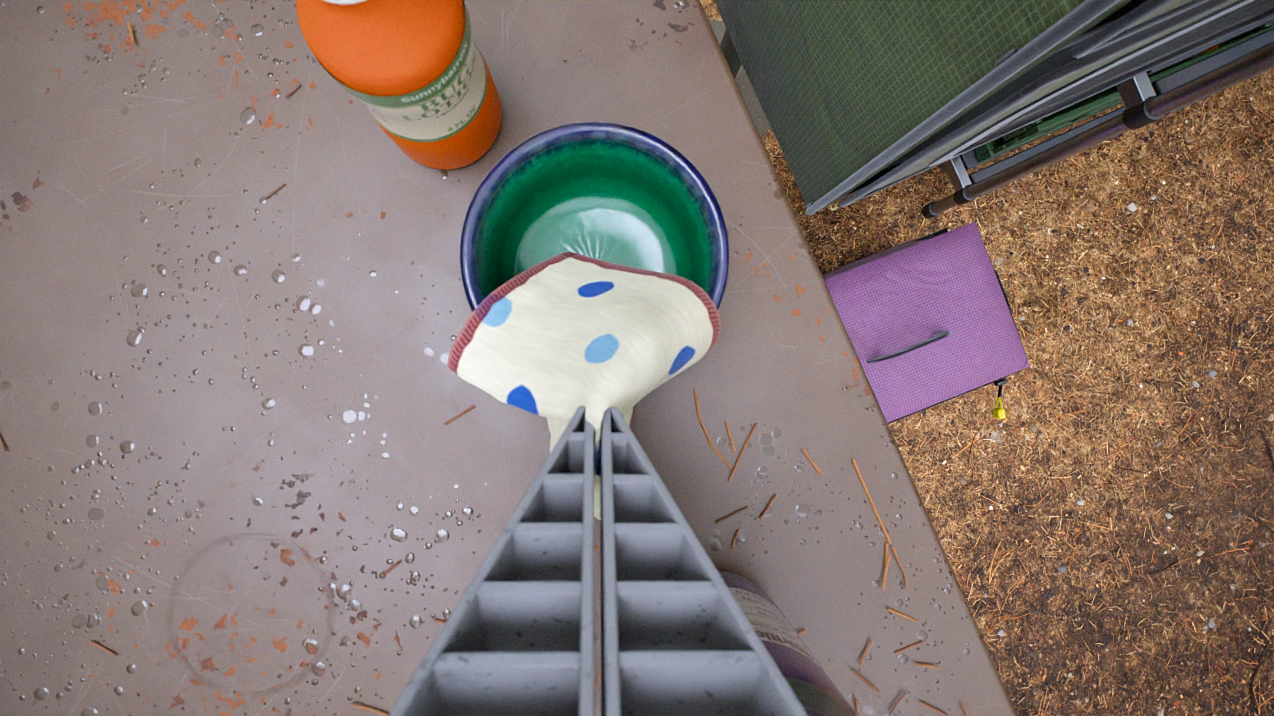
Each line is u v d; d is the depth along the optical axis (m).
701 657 0.120
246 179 0.279
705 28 0.287
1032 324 1.296
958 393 1.009
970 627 0.289
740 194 0.287
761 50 0.478
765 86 0.515
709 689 0.125
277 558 0.278
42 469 0.275
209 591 0.277
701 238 0.236
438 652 0.118
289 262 0.280
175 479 0.277
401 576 0.280
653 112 0.286
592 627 0.124
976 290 1.003
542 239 0.266
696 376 0.286
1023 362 1.013
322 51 0.190
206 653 0.277
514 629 0.138
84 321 0.276
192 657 0.277
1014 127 0.484
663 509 0.153
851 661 0.287
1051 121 0.982
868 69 0.372
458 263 0.282
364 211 0.281
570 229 0.267
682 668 0.119
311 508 0.279
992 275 1.010
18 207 0.276
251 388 0.279
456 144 0.254
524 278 0.228
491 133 0.271
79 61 0.277
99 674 0.275
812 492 0.287
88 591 0.275
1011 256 1.295
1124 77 0.487
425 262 0.282
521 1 0.284
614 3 0.286
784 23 0.429
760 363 0.287
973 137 0.401
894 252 1.018
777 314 0.287
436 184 0.282
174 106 0.279
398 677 0.280
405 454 0.281
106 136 0.277
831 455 0.288
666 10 0.287
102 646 0.275
